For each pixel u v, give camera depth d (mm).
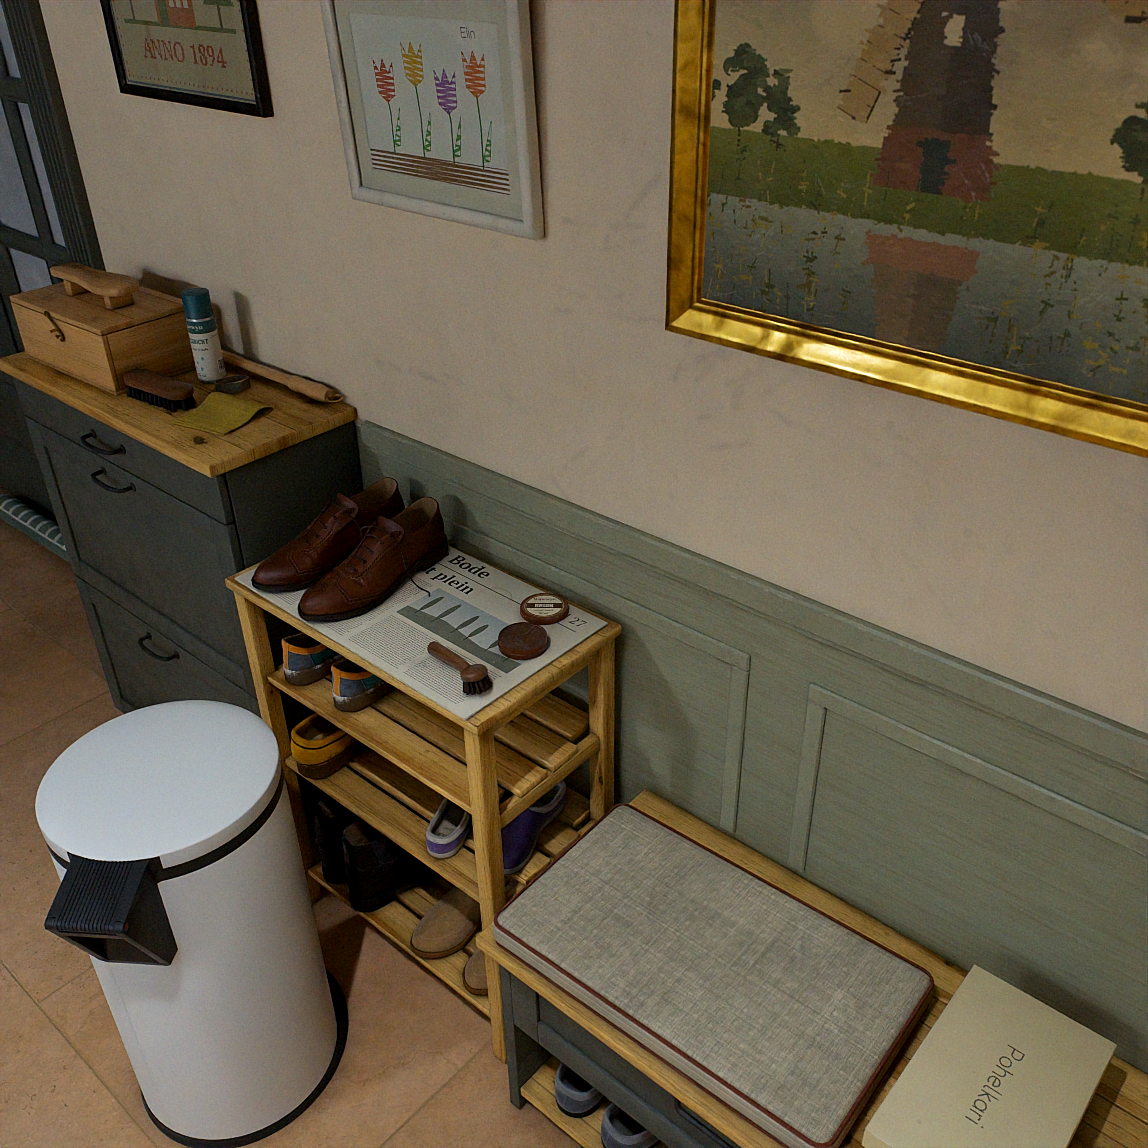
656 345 1467
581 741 1809
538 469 1735
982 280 1122
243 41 1761
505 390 1709
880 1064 1387
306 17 1657
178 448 1859
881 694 1459
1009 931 1483
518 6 1342
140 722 1696
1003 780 1377
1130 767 1244
